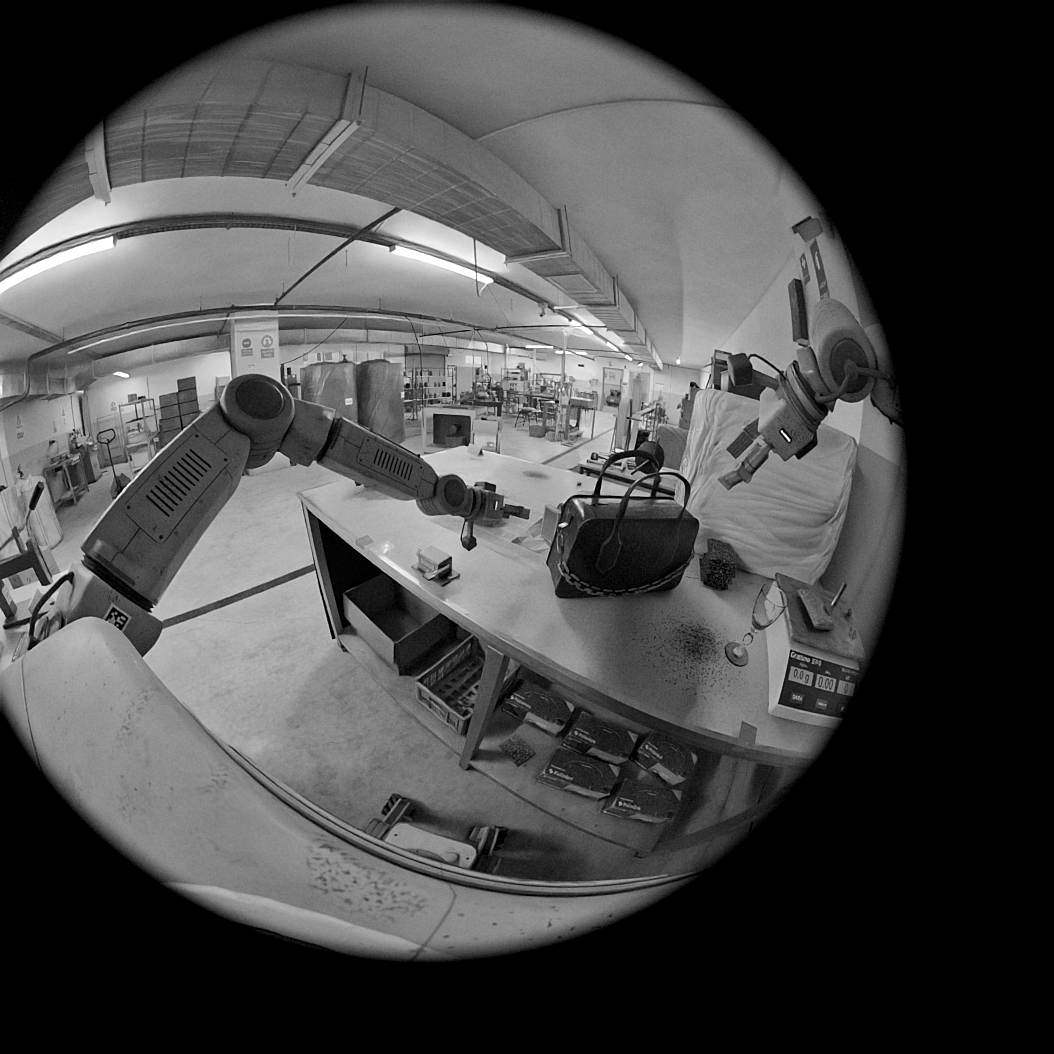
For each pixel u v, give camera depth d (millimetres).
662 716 245
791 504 345
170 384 6443
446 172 775
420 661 1217
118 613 129
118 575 143
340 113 396
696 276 1615
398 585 1509
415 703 1001
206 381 7256
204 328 4092
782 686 130
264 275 2493
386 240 2015
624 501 438
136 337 3038
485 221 1214
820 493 260
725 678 248
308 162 596
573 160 795
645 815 296
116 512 166
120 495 175
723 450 497
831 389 61
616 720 774
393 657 1073
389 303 4649
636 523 456
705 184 473
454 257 2570
